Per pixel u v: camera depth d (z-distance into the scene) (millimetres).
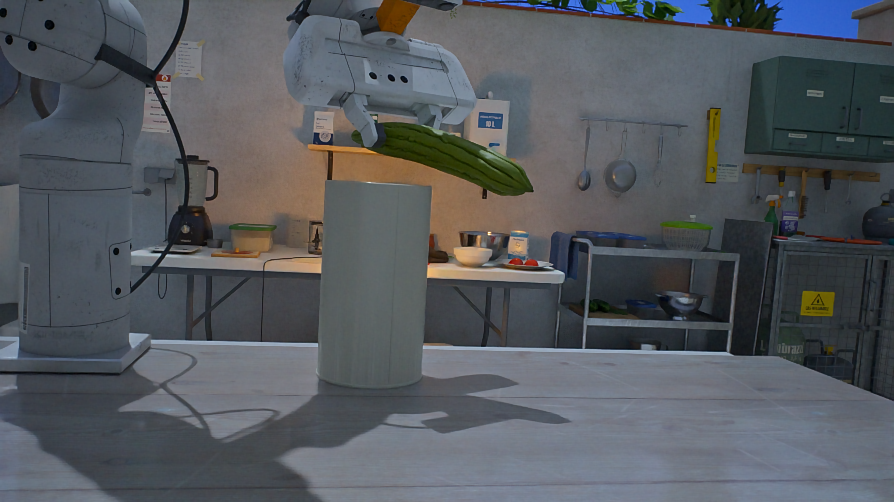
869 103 3640
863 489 463
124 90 653
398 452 478
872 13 4063
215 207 3516
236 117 3486
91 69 615
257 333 3605
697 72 3772
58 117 636
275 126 3515
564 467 470
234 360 692
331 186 626
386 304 619
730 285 3717
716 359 827
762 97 3700
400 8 666
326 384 629
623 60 3713
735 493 444
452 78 730
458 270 2935
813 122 3610
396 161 3610
